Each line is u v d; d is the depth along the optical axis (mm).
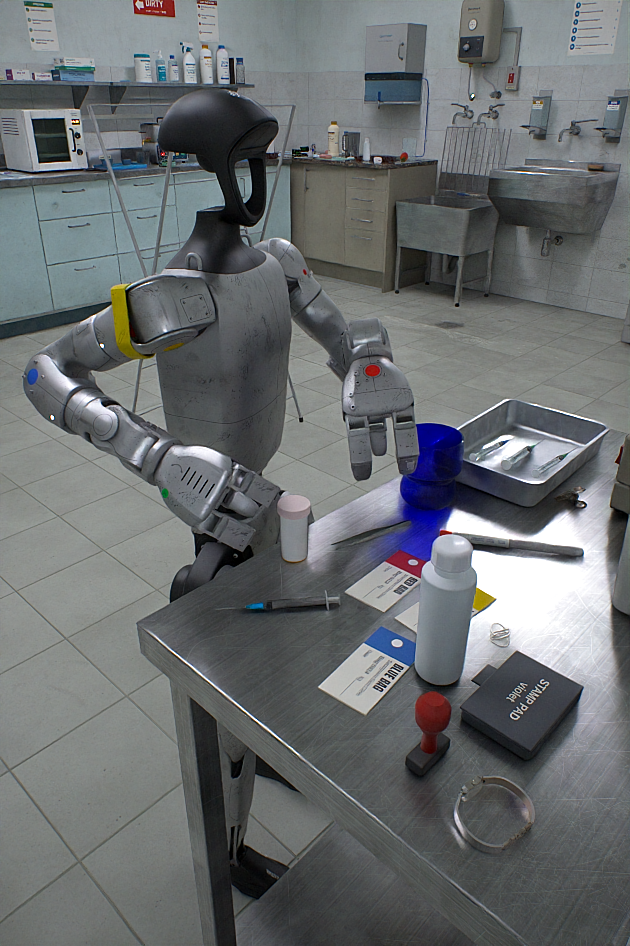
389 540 883
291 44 5756
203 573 999
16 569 2191
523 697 631
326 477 2726
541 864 510
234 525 759
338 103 5689
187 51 4968
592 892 492
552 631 733
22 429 3111
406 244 5047
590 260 4708
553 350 4104
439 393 3506
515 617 753
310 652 704
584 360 3953
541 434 1158
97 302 4603
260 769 1515
